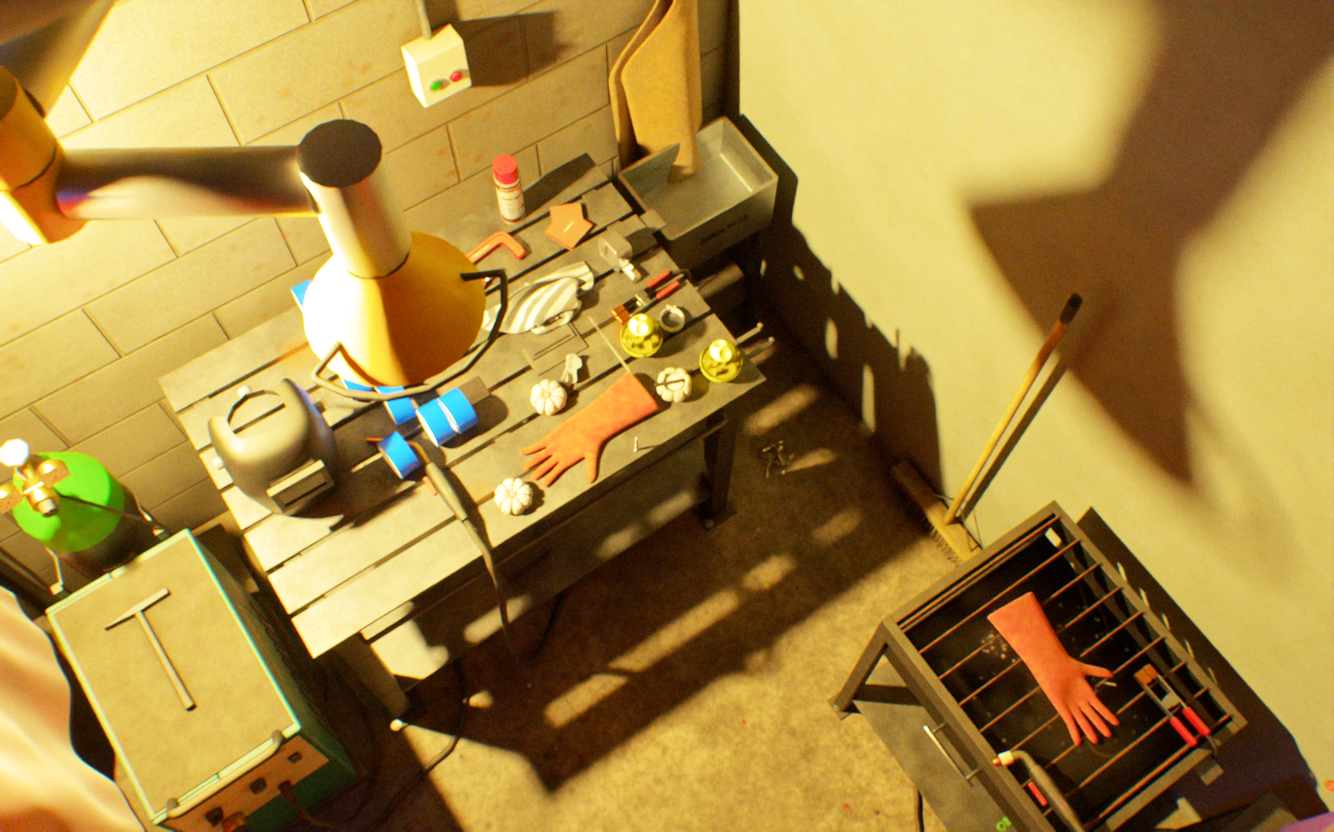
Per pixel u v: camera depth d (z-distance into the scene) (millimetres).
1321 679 2510
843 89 2913
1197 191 2100
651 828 3297
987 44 2375
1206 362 2306
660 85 3139
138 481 3276
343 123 1722
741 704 3444
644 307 2985
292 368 2911
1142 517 2762
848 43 2793
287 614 3528
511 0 2698
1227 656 2760
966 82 2492
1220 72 1927
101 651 2701
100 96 2267
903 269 3111
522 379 2912
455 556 2719
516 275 3040
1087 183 2333
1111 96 2159
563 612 3547
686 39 3050
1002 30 2317
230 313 2960
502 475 2805
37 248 2458
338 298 1944
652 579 3595
